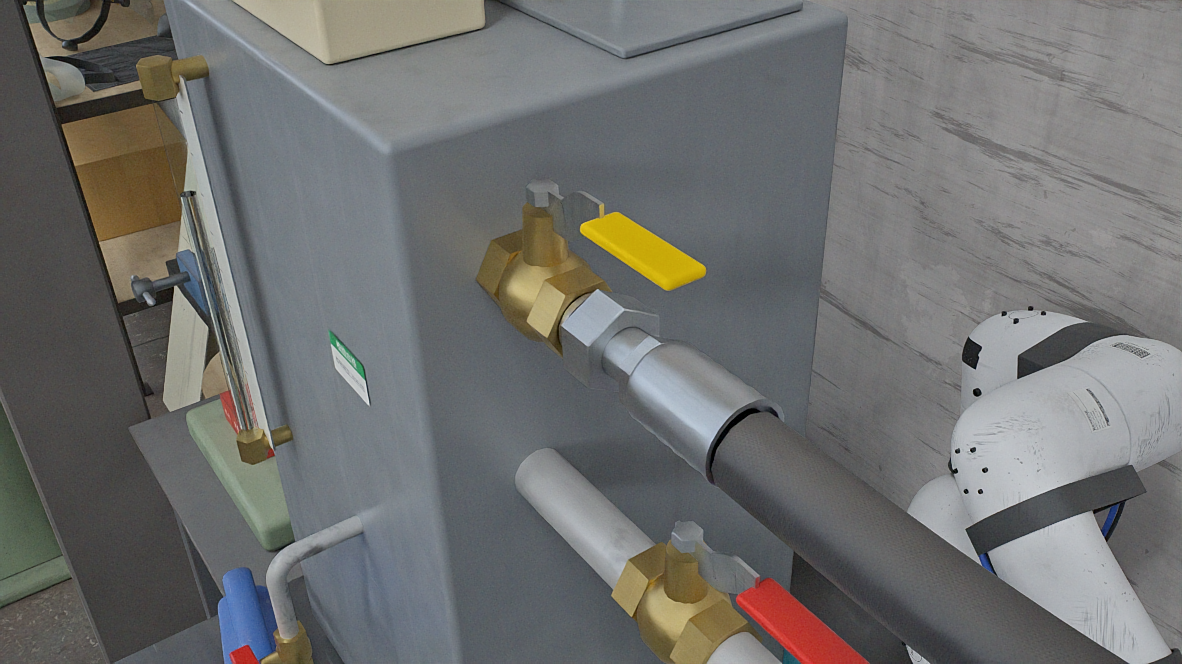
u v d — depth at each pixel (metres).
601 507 0.616
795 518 0.413
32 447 1.464
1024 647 0.348
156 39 2.514
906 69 0.925
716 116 0.620
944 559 0.378
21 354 1.400
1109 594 0.613
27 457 1.468
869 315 1.063
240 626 0.962
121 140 2.676
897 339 1.042
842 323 1.099
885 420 1.095
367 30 0.596
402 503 0.683
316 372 0.749
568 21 0.628
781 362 0.759
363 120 0.533
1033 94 0.833
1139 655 0.604
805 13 0.646
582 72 0.577
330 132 0.561
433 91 0.561
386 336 0.598
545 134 0.557
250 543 1.308
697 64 0.595
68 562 1.575
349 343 0.661
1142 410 0.671
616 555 0.590
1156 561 0.886
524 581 0.706
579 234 0.509
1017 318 0.769
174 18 0.739
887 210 0.997
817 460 0.423
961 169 0.912
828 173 0.698
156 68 0.691
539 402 0.641
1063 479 0.635
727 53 0.604
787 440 0.433
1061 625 0.354
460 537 0.654
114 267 2.573
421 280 0.553
